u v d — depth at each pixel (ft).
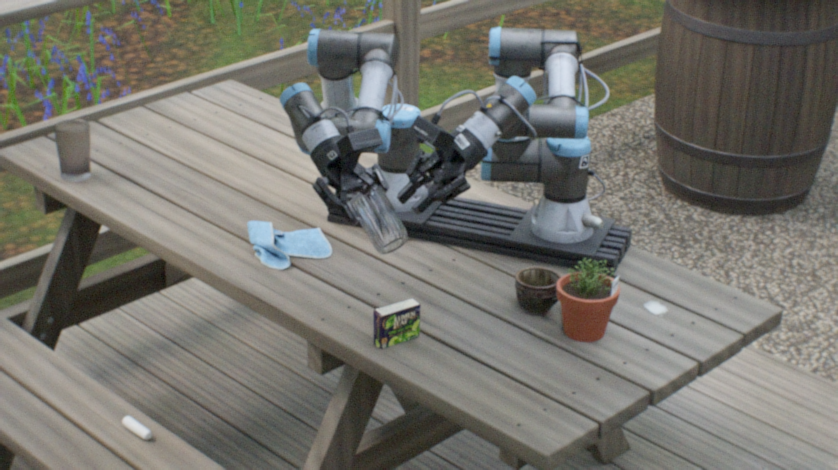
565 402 8.457
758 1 15.173
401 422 10.180
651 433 12.478
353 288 9.608
